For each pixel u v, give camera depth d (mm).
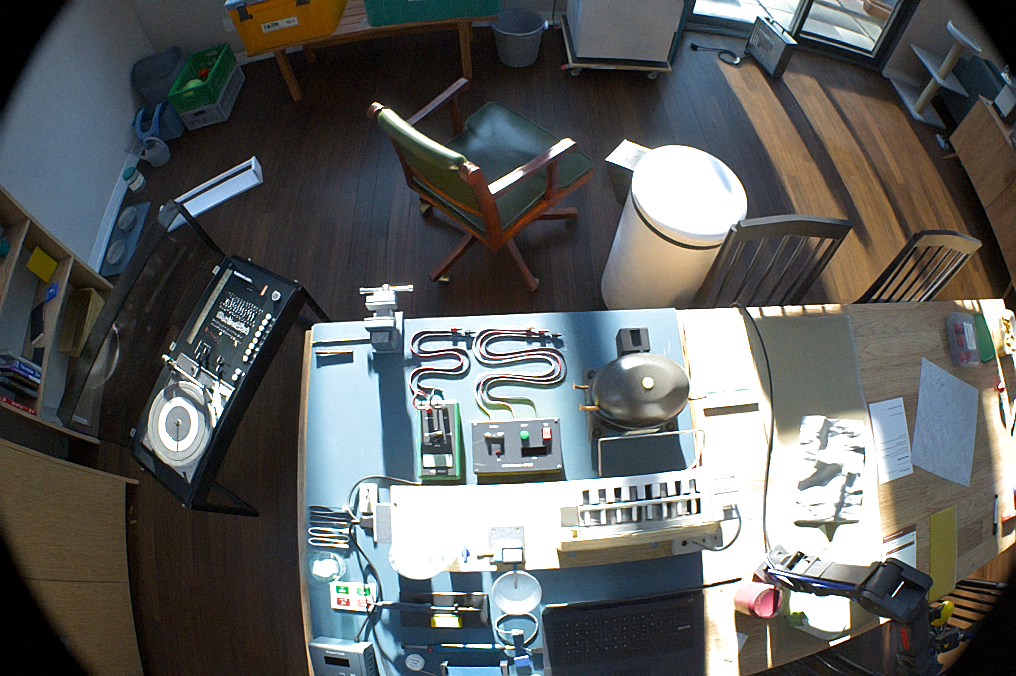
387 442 1037
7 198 1106
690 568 929
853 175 2284
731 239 1154
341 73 2539
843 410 1058
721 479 721
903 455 1006
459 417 1049
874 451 1014
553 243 2090
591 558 780
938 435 1017
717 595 915
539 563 778
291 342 1934
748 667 839
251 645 1459
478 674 820
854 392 1074
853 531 942
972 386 1064
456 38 2630
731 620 890
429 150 1252
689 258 1397
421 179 1582
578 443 1036
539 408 1065
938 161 2401
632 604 809
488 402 1070
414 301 1996
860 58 2685
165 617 1460
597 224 2124
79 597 1063
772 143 2337
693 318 1149
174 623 1455
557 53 2565
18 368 1236
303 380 1129
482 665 857
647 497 768
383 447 1033
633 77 2493
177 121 2359
